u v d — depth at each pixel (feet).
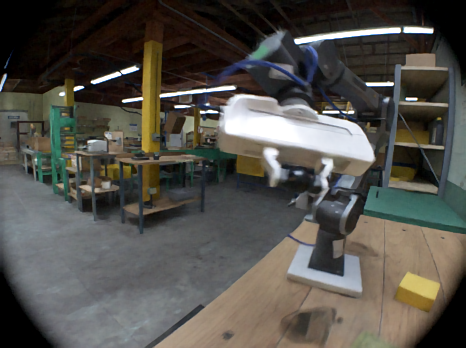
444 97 5.325
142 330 4.084
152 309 4.697
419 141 5.798
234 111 0.896
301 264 1.638
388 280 1.519
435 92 6.399
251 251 7.662
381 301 1.295
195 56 16.577
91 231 8.271
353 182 1.562
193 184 17.834
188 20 10.593
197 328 1.078
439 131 4.764
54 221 8.783
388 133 1.622
